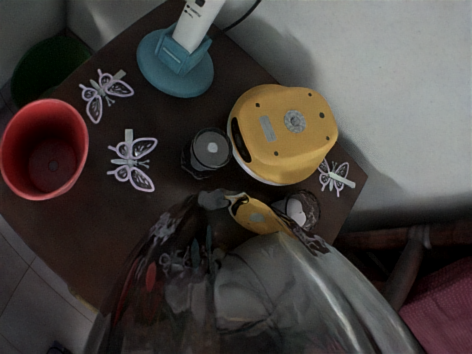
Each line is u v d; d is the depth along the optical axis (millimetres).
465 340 528
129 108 429
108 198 401
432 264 618
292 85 566
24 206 353
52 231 365
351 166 564
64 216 374
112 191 404
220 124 478
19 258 809
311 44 467
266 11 462
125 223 405
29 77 760
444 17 280
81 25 821
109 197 402
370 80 452
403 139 498
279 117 425
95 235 387
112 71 427
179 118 455
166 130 445
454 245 490
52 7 700
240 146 425
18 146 316
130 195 413
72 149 382
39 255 352
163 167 436
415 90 409
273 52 528
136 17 655
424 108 421
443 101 386
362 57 428
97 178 399
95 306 371
